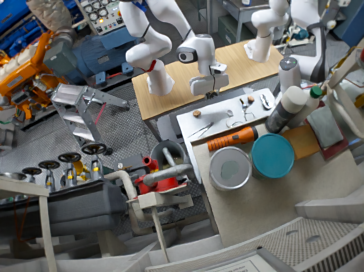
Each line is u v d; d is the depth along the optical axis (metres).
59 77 1.761
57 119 2.345
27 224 0.638
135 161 1.423
